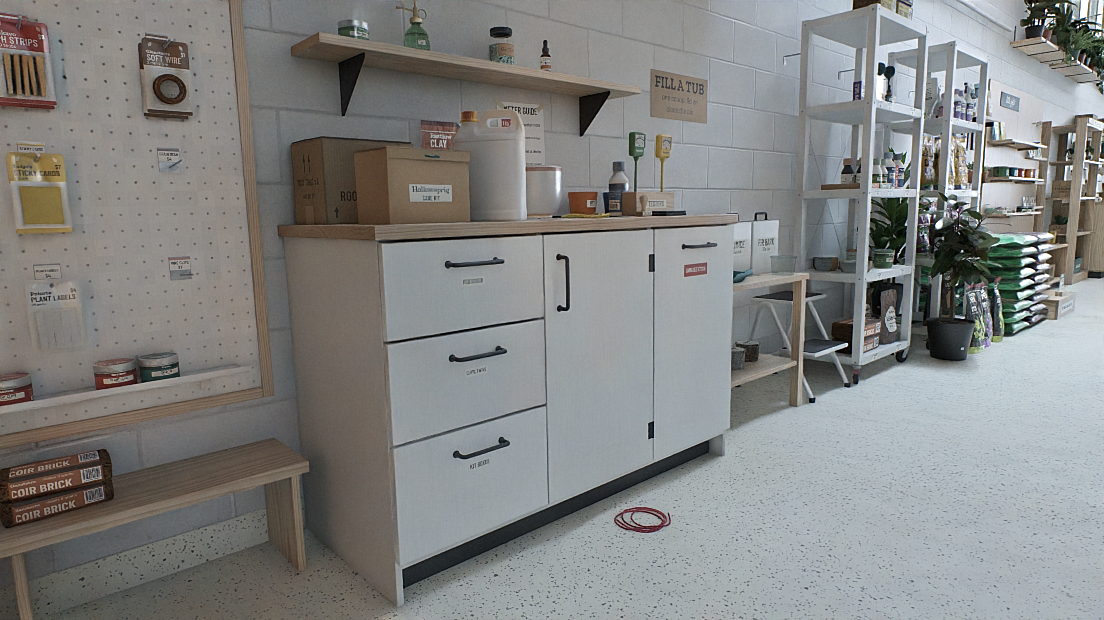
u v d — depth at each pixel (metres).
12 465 1.471
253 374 1.781
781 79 3.505
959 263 3.807
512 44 2.118
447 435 1.569
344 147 1.678
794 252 3.565
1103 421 2.742
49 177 1.388
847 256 3.789
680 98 2.942
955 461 2.349
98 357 1.539
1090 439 2.538
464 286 1.560
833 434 2.653
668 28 2.844
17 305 1.430
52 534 1.327
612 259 1.902
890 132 4.180
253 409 1.815
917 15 4.647
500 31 2.099
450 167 1.582
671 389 2.154
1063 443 2.502
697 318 2.215
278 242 1.818
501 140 1.677
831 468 2.309
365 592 1.608
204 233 1.666
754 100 3.350
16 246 1.420
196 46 1.614
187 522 1.728
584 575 1.664
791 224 3.725
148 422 1.645
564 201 2.528
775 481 2.210
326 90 1.867
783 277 2.814
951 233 3.783
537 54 2.370
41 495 1.374
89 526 1.369
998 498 2.048
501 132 1.704
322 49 1.727
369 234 1.406
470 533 1.645
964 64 4.321
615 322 1.937
